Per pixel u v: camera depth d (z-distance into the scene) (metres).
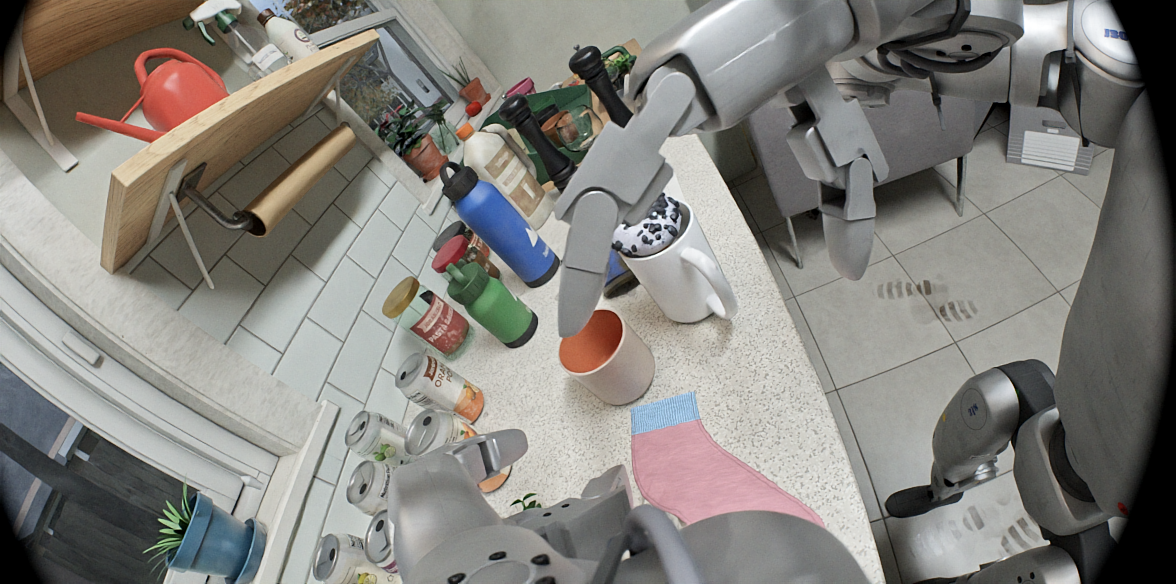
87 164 0.308
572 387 0.466
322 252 0.620
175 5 0.419
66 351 0.280
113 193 0.231
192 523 0.294
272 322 0.498
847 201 0.138
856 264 0.148
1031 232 0.842
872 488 0.808
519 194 0.745
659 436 0.355
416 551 0.101
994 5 0.087
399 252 0.786
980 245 0.956
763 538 0.060
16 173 0.211
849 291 1.198
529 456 0.433
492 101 1.493
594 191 0.121
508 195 0.734
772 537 0.059
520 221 0.597
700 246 0.362
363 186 0.760
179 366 0.358
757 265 0.418
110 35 0.327
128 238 0.298
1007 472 0.601
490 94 1.610
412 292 0.582
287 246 0.562
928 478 0.729
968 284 0.926
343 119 0.755
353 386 0.579
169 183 0.304
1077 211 0.740
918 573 0.611
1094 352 0.135
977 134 1.158
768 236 1.578
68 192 0.282
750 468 0.287
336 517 0.460
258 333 0.473
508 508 0.399
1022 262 0.827
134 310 0.326
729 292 0.336
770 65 0.101
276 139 0.600
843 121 0.127
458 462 0.156
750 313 0.386
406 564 0.100
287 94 0.470
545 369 0.515
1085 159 0.723
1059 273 0.722
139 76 0.314
